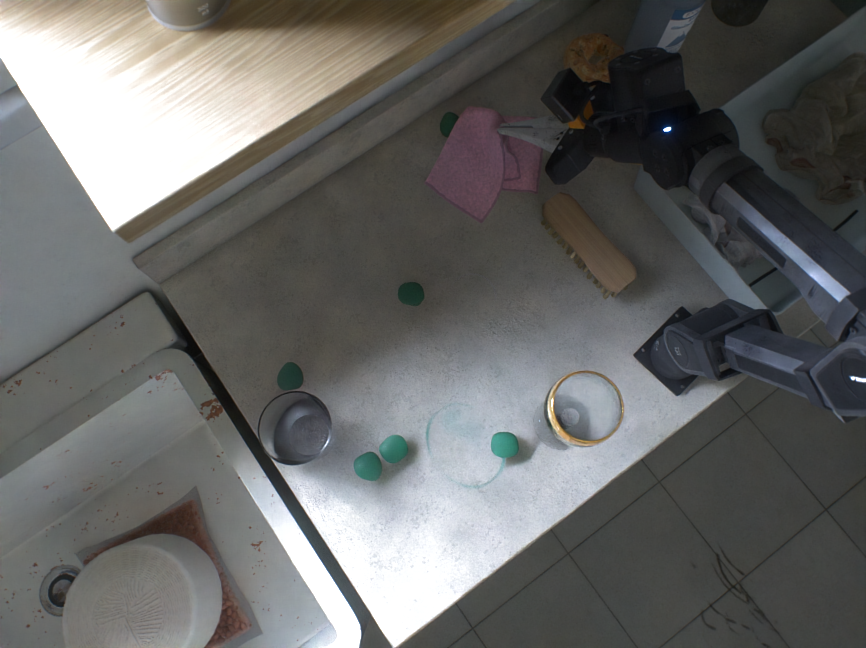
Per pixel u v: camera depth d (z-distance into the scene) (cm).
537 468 87.5
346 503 86.6
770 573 166.5
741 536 168.7
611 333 92.0
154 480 118.8
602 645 162.7
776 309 88.5
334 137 92.2
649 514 170.3
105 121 42.4
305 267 94.8
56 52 43.7
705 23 104.4
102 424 95.6
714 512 170.3
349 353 91.6
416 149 99.4
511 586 166.2
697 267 94.3
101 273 86.9
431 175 97.1
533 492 86.7
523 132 86.3
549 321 92.5
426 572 84.4
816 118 93.1
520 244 95.4
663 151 64.9
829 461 173.2
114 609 100.2
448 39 45.6
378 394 90.1
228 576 114.6
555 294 93.5
